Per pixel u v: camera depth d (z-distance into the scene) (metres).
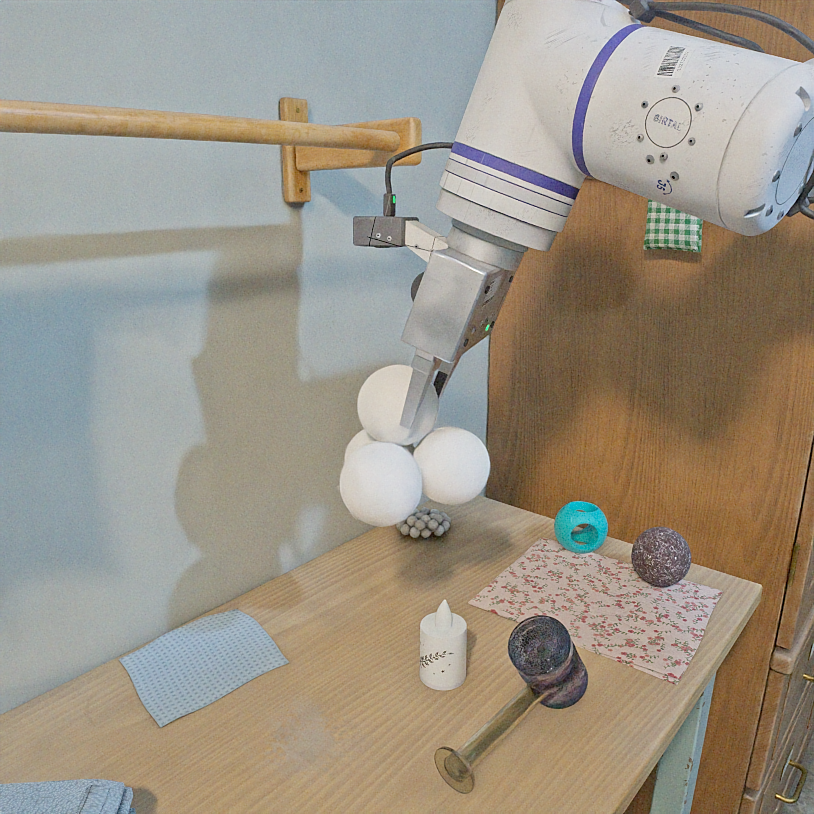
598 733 0.588
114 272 0.627
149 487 0.697
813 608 1.012
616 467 1.017
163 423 0.696
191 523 0.744
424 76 0.891
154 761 0.559
